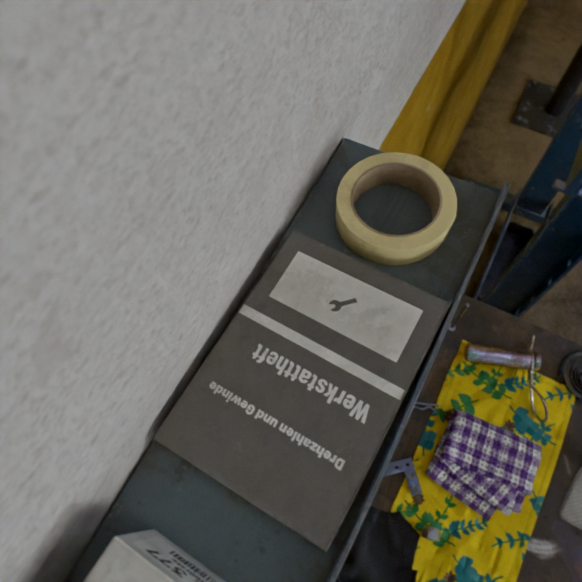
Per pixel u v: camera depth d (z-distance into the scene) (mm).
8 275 168
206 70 223
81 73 158
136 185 213
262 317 375
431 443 804
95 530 335
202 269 311
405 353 356
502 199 408
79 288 208
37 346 198
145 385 310
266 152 324
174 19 187
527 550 726
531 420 807
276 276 390
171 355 326
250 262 388
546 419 768
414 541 740
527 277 1345
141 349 284
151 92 195
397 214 429
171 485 343
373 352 358
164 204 239
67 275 197
